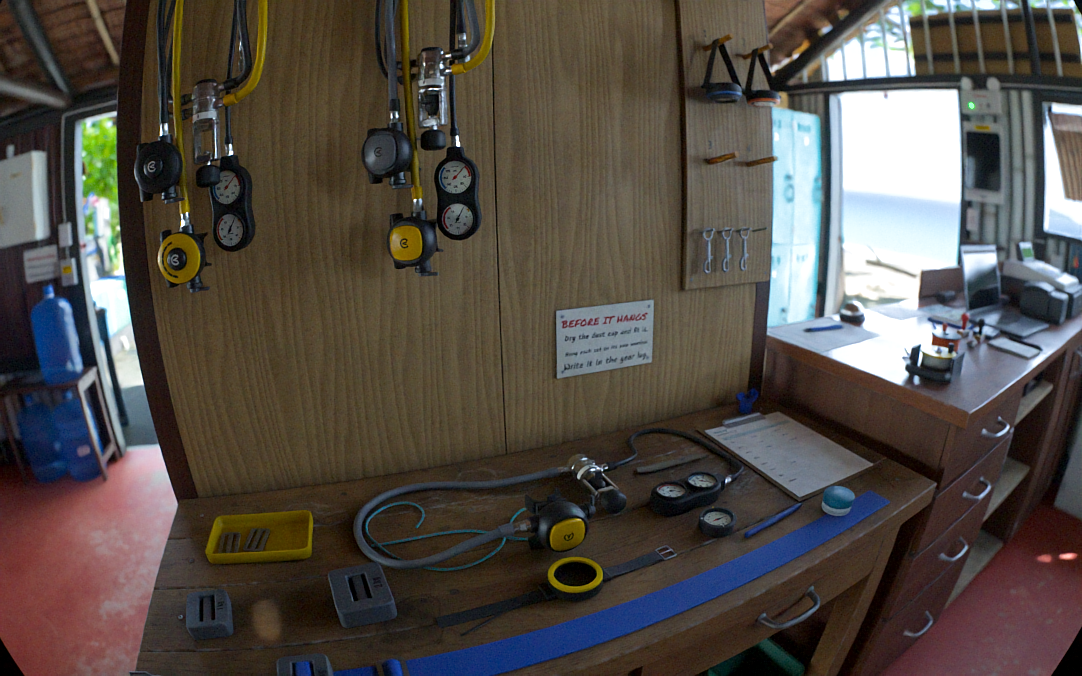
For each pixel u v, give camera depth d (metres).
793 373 1.235
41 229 1.926
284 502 0.844
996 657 0.993
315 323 0.859
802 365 1.204
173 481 0.808
